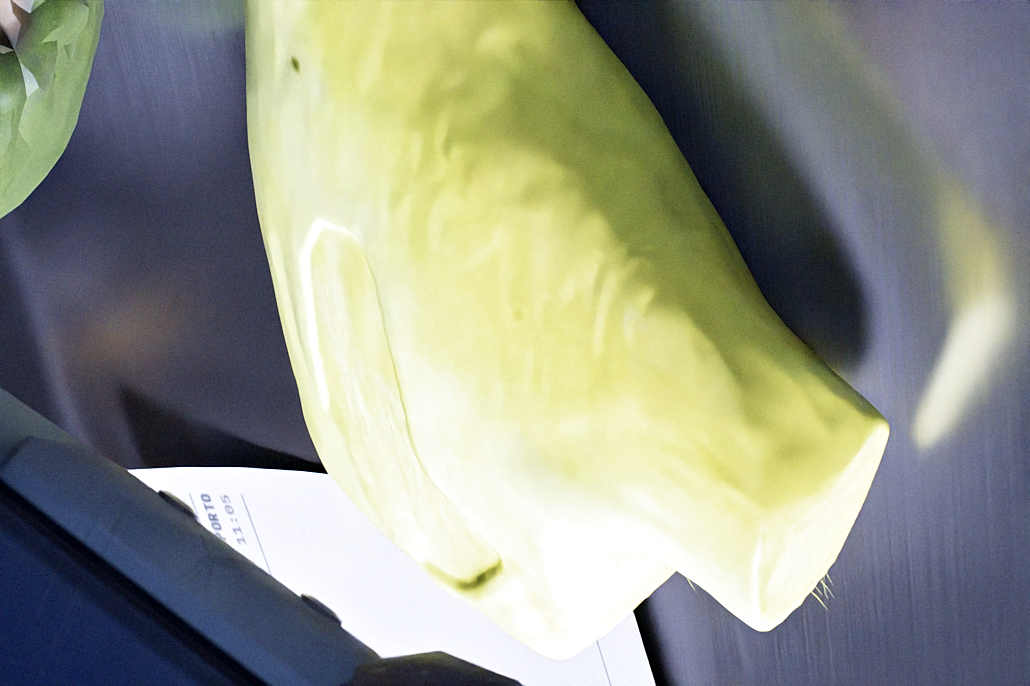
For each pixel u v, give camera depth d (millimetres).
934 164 190
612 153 198
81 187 301
